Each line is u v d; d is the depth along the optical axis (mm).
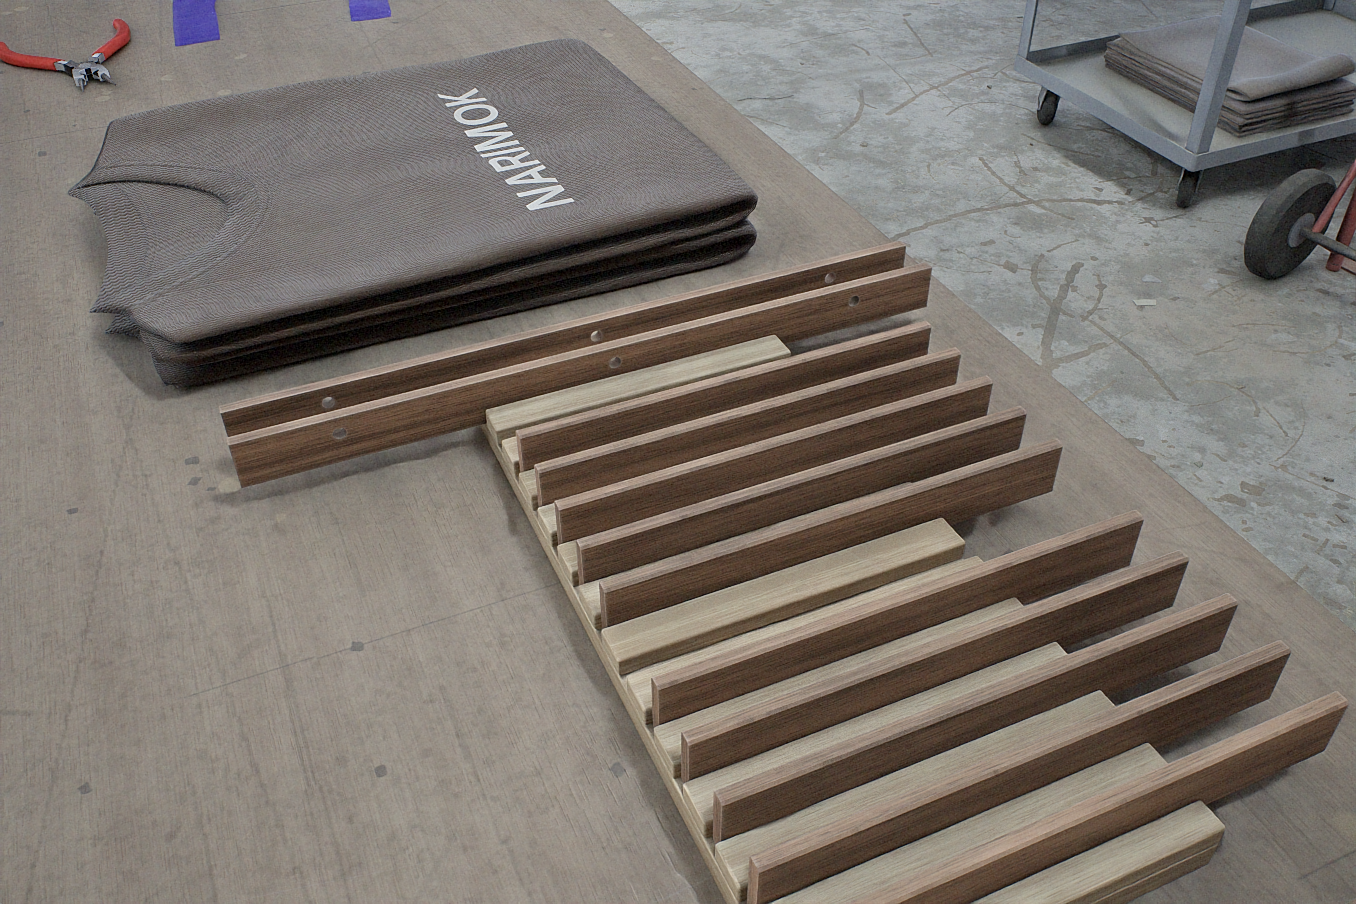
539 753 428
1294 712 391
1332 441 1800
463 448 563
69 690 453
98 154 812
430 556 507
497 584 494
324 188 689
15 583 497
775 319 594
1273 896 383
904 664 409
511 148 739
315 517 527
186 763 426
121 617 481
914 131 2656
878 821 362
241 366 606
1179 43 2535
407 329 632
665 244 669
